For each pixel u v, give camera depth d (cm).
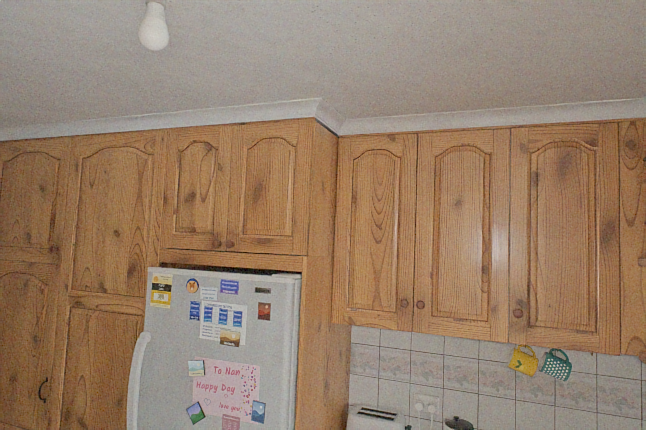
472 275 168.0
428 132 179.2
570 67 126.1
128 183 199.4
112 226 200.8
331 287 189.0
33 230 220.5
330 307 188.2
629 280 149.1
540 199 161.4
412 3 96.6
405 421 193.4
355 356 215.4
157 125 194.7
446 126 175.5
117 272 197.4
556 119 160.8
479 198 169.4
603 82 135.9
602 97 148.8
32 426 209.2
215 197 181.3
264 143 175.0
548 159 161.5
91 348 199.4
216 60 131.7
